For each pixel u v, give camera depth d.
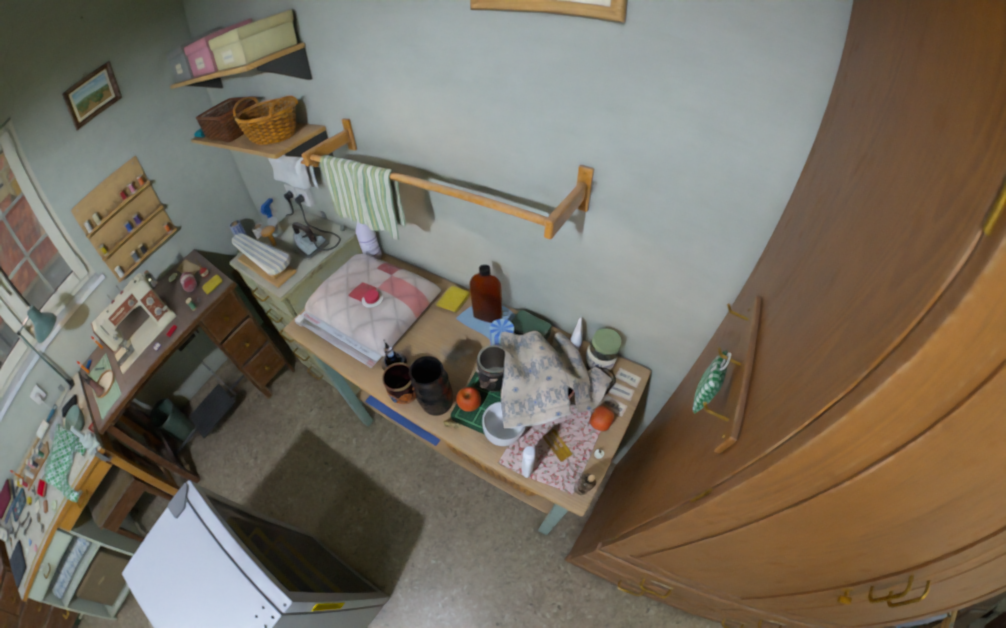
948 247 0.107
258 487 1.580
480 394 1.031
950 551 0.158
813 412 0.242
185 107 1.218
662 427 0.974
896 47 0.142
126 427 1.467
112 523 1.006
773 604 0.594
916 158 0.143
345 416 1.848
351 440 1.765
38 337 0.723
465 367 1.089
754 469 0.312
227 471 1.619
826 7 0.259
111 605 0.896
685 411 0.782
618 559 0.856
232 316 1.496
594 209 0.804
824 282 0.305
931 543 0.178
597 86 0.595
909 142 0.152
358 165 0.858
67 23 0.409
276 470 1.646
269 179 1.539
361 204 0.937
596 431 0.950
